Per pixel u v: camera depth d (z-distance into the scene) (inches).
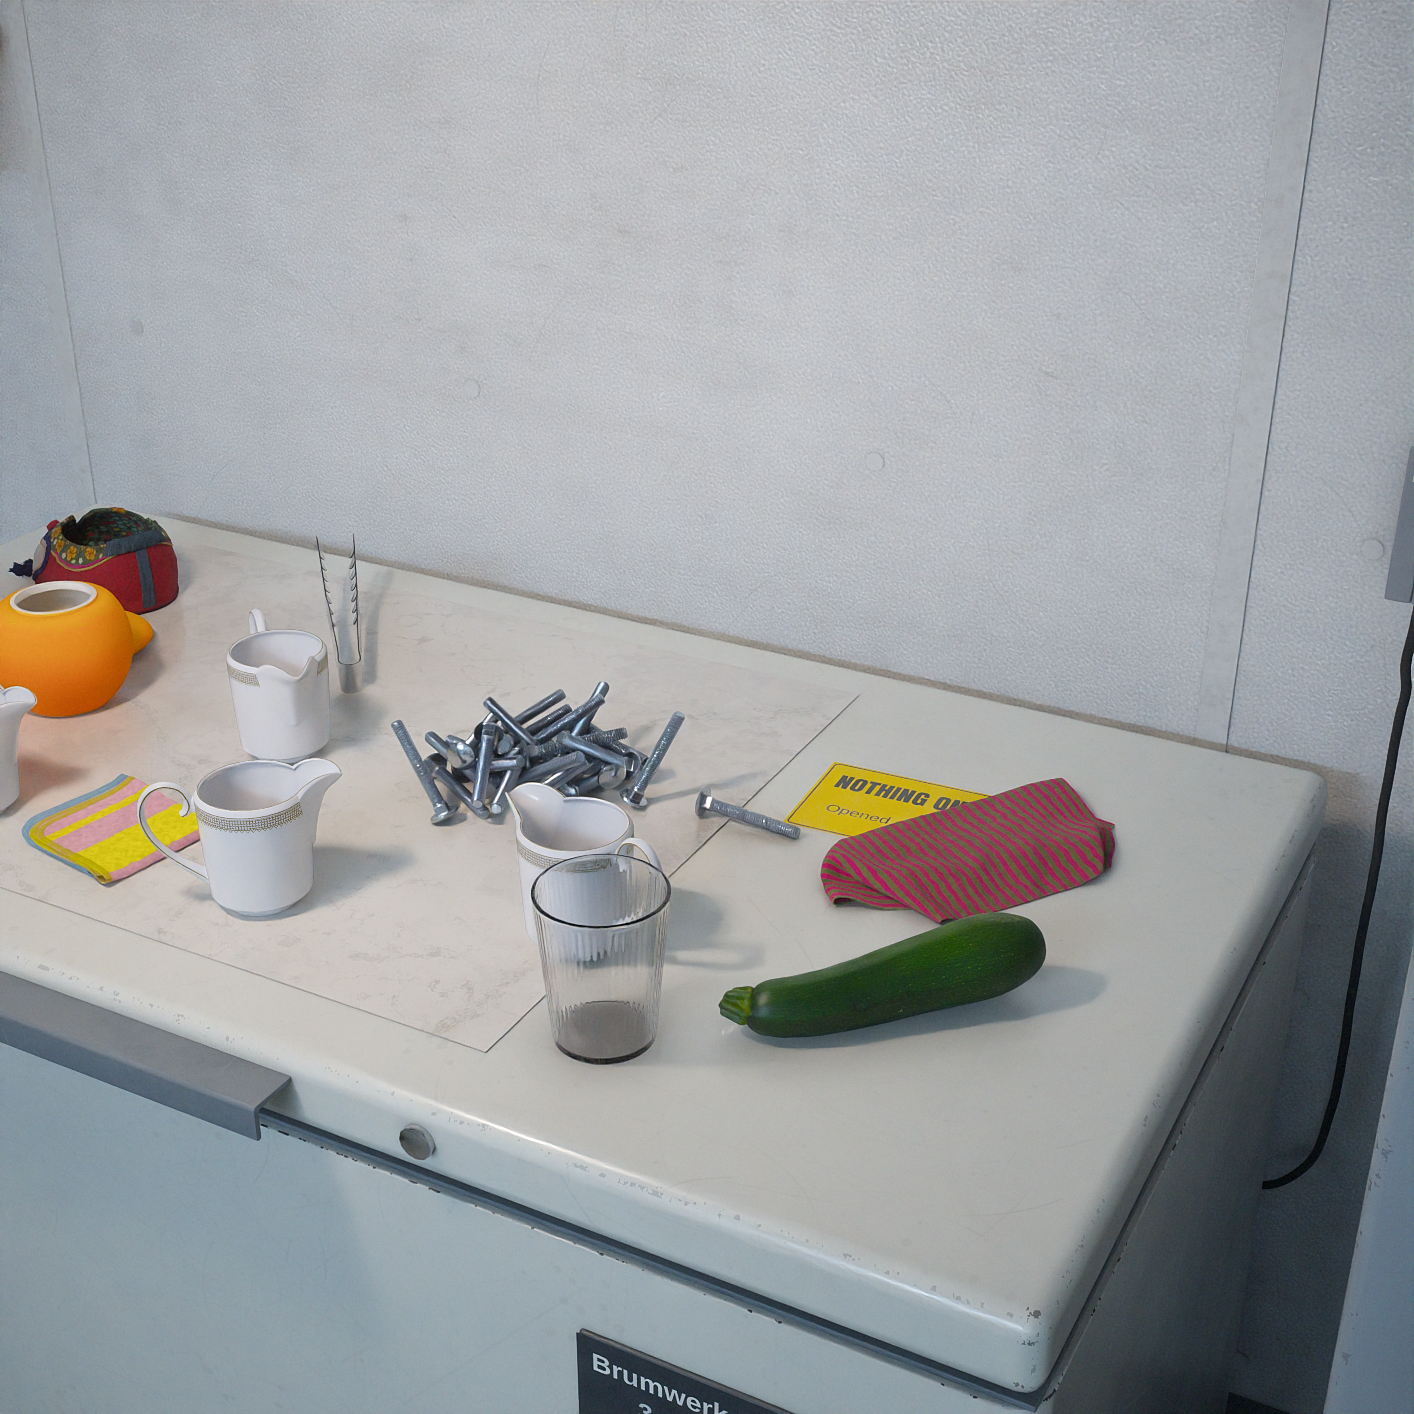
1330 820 62.02
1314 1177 67.58
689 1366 42.91
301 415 75.65
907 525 64.98
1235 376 57.82
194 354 77.03
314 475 76.57
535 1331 44.97
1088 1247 39.70
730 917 50.21
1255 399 57.74
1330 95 53.54
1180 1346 54.10
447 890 51.29
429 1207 45.01
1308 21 52.99
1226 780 56.77
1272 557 59.49
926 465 63.77
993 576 64.22
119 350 78.86
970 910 50.36
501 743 53.87
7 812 54.96
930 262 60.93
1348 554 58.35
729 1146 42.12
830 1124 42.78
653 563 70.52
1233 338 57.40
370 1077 44.36
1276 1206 68.80
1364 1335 32.89
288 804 48.77
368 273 71.42
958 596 65.14
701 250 64.56
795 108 61.03
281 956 48.53
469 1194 44.39
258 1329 50.28
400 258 70.47
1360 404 56.44
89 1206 51.74
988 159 58.75
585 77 64.06
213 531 74.26
